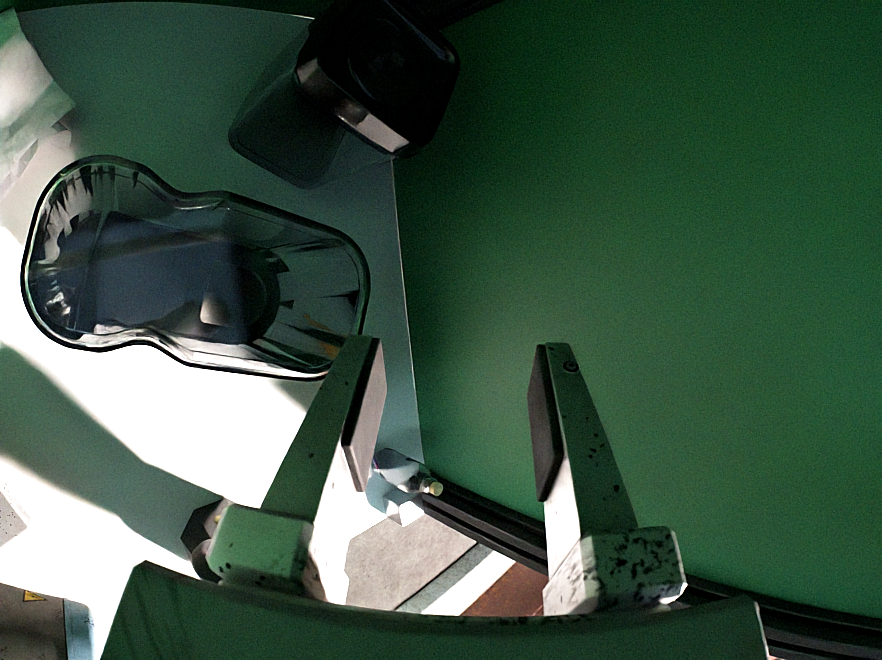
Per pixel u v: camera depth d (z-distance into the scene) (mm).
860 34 115
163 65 254
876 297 165
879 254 158
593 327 334
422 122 277
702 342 269
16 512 186
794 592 225
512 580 2086
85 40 192
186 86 275
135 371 285
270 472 391
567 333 354
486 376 436
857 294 176
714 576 286
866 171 151
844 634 164
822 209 182
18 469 202
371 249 455
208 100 294
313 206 395
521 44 303
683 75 223
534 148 328
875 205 152
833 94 150
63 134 200
